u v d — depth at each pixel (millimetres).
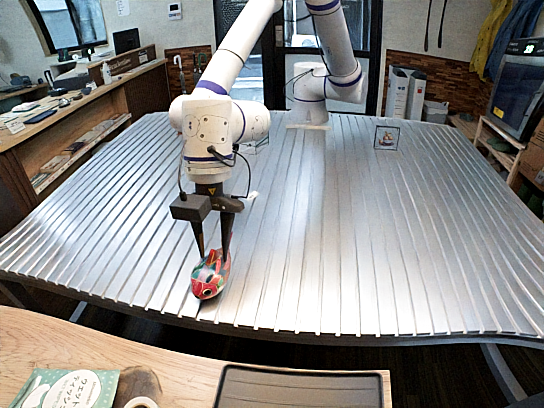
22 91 2771
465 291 632
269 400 414
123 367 462
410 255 754
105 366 460
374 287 692
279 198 988
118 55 2212
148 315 685
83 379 404
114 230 872
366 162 1199
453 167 1141
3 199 1304
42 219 920
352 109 3094
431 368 1126
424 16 2279
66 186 1104
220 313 637
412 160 1188
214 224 890
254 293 682
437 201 947
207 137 564
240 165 1175
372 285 683
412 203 963
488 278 654
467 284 652
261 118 691
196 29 2674
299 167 1151
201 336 1359
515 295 600
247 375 455
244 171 1136
